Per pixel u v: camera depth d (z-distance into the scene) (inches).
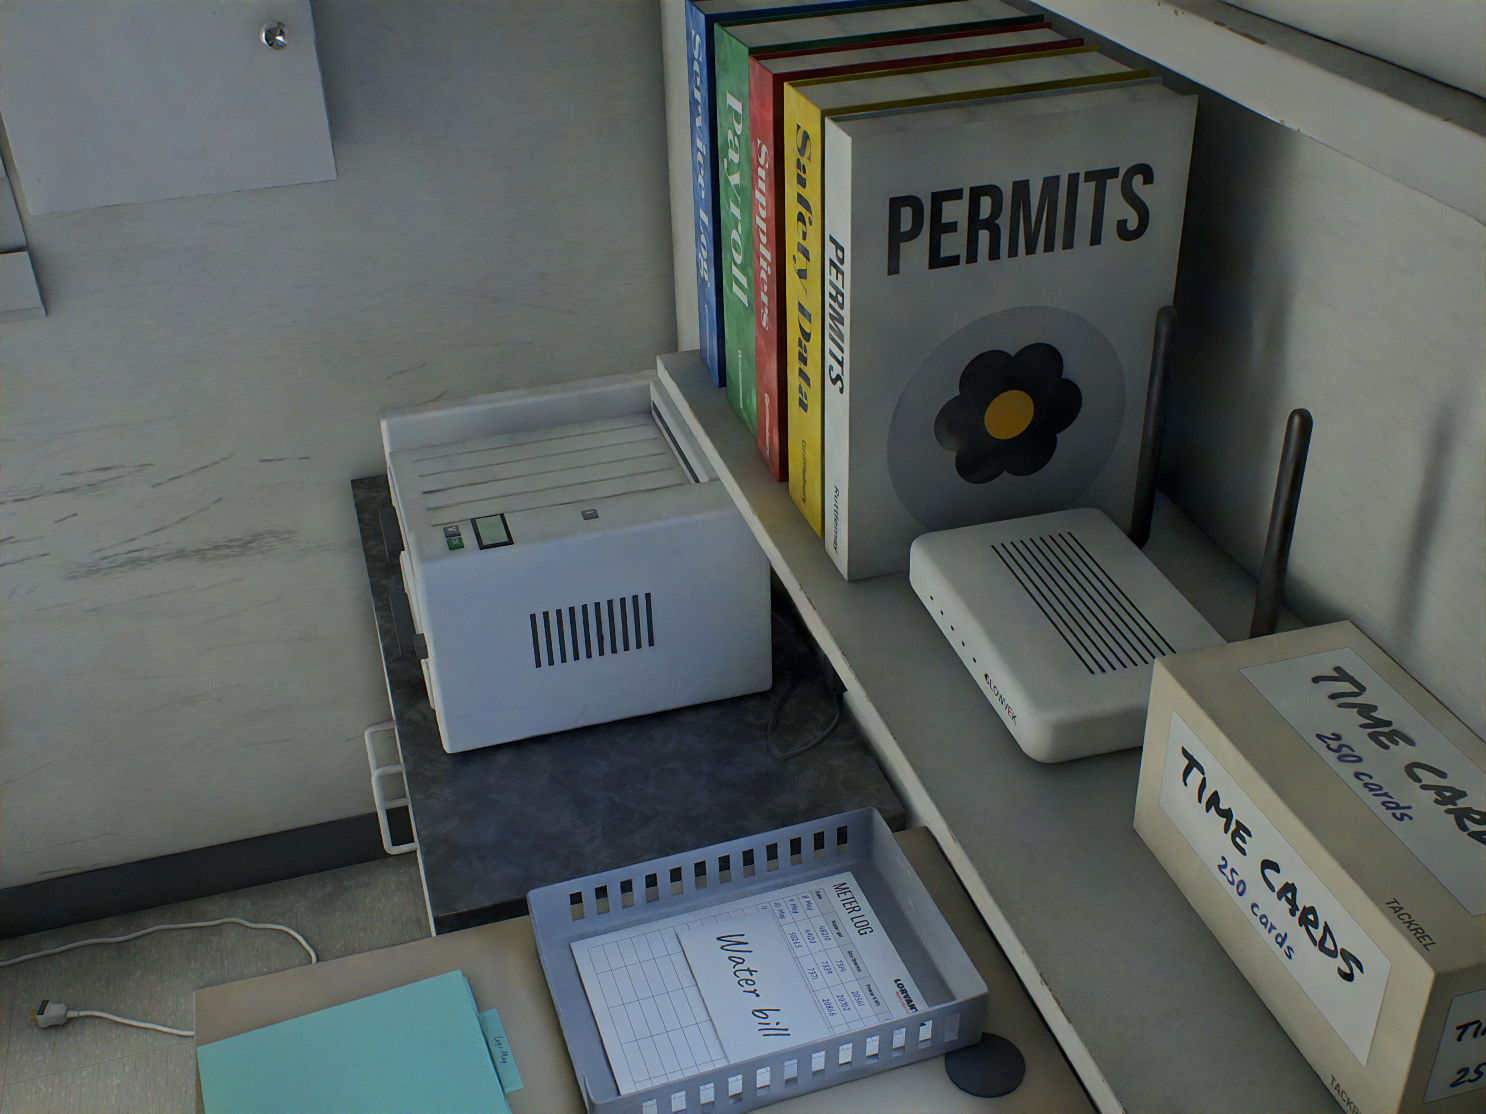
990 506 38.22
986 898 29.23
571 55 83.89
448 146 84.44
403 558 76.10
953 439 36.94
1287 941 25.63
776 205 38.33
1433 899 23.18
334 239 85.19
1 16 70.26
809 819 65.97
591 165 87.14
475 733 69.64
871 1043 54.33
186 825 101.04
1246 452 37.24
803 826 60.46
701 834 65.38
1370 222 31.54
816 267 36.28
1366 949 23.49
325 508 92.84
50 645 92.26
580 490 72.89
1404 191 30.43
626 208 88.92
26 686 93.12
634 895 59.37
